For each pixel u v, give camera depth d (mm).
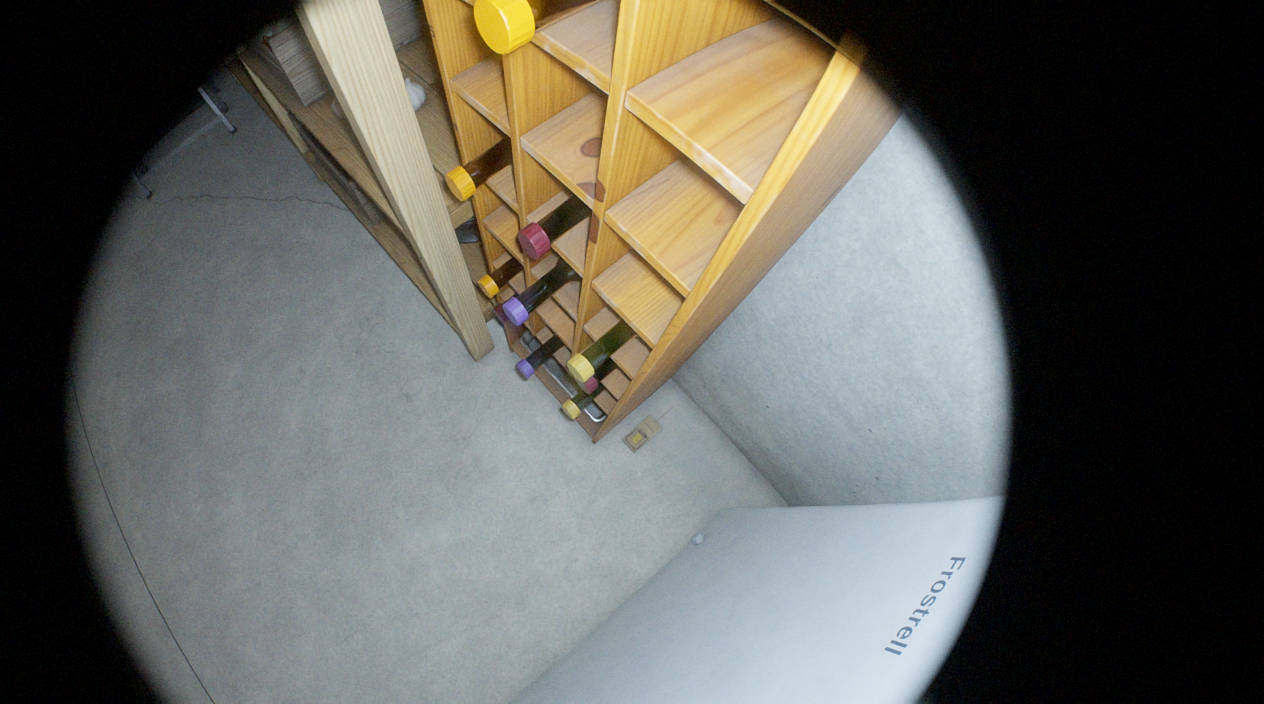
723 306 477
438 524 1013
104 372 1138
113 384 1127
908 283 405
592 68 230
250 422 1084
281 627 966
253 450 1067
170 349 1143
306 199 1240
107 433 1092
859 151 272
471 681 932
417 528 1013
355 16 294
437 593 978
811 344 597
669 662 552
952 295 365
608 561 984
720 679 436
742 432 957
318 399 1092
